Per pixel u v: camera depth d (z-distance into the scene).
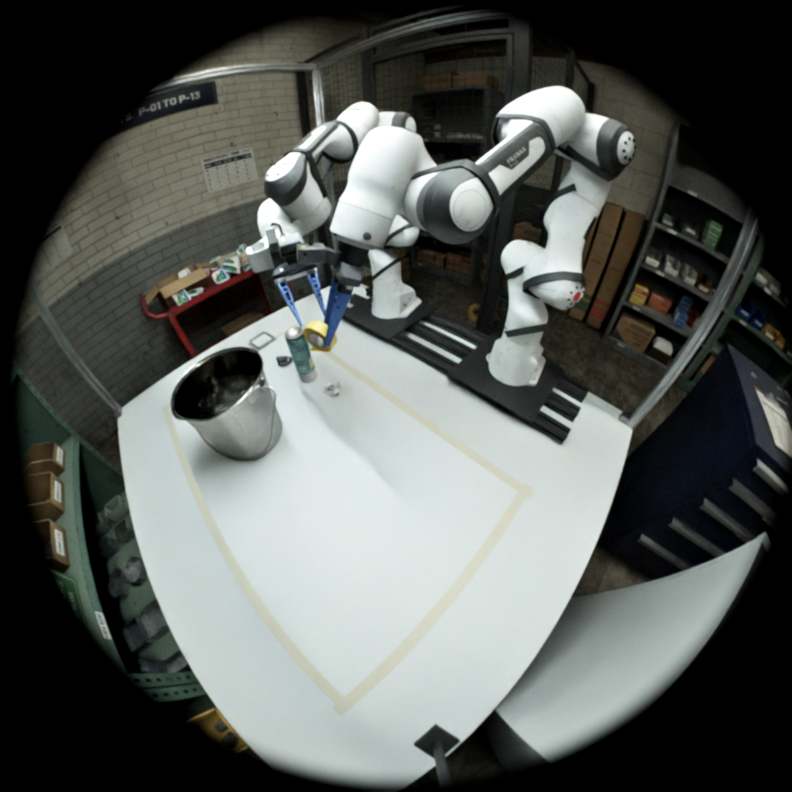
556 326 2.457
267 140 1.483
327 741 0.250
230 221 1.679
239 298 2.092
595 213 0.437
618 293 2.238
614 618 0.459
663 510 0.742
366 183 0.301
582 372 1.998
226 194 1.531
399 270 0.937
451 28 1.528
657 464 0.984
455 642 0.395
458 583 0.474
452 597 0.456
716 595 0.218
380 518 0.575
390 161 0.284
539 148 0.271
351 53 0.511
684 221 1.212
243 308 2.170
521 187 2.268
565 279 0.483
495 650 0.377
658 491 0.854
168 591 0.415
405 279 3.091
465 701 0.313
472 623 0.418
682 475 0.732
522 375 0.759
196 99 0.896
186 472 0.636
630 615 0.415
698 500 0.604
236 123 1.230
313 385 0.864
